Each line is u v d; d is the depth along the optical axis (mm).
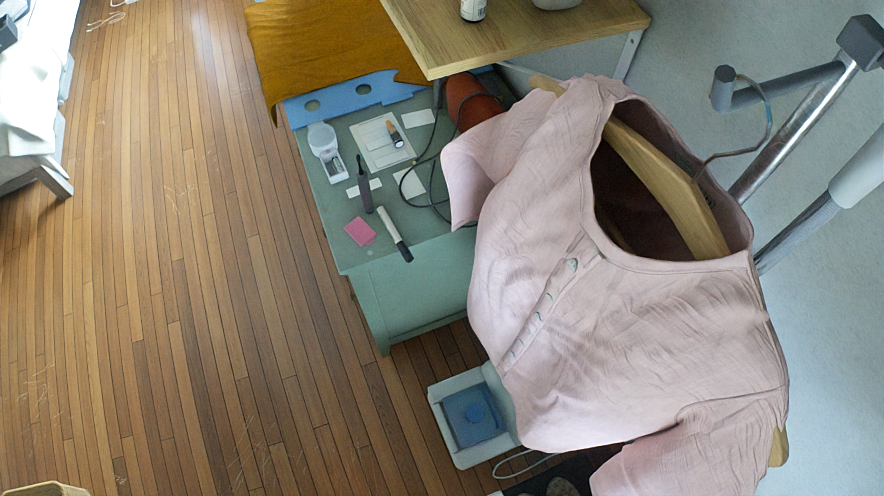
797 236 395
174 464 1443
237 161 2064
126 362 1619
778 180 518
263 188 1988
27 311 1714
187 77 2359
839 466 489
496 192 520
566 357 540
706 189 349
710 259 300
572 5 631
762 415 291
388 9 647
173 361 1626
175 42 2521
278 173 2024
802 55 420
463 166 691
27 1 1816
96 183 2036
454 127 1094
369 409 1548
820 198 356
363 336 1674
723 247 308
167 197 1981
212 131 2158
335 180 1017
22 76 1602
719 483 345
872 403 426
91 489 1377
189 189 1998
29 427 1470
